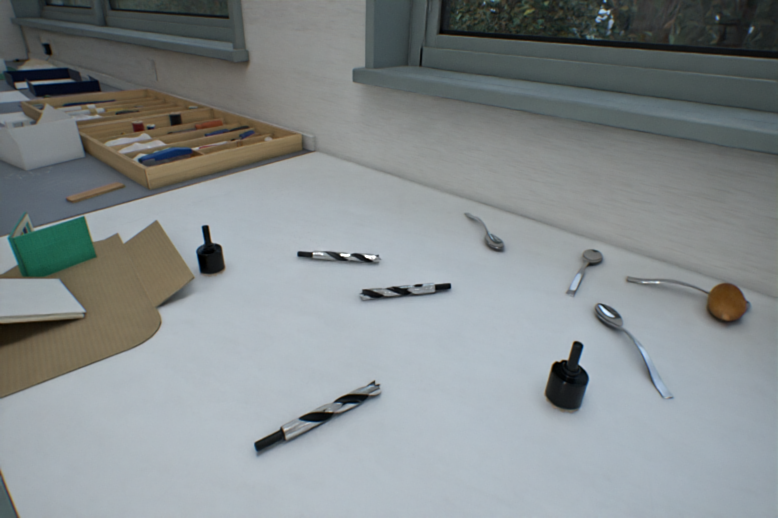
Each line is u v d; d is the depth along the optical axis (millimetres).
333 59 1240
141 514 396
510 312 682
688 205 785
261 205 1015
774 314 699
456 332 635
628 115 745
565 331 645
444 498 418
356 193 1099
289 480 429
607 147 842
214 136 1422
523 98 855
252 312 661
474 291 730
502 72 1051
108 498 408
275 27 1358
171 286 680
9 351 568
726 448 477
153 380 536
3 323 616
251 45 1466
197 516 396
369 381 546
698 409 524
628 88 890
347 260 805
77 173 1162
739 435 492
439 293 721
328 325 640
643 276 790
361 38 1150
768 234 724
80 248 755
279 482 427
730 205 745
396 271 778
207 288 713
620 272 799
